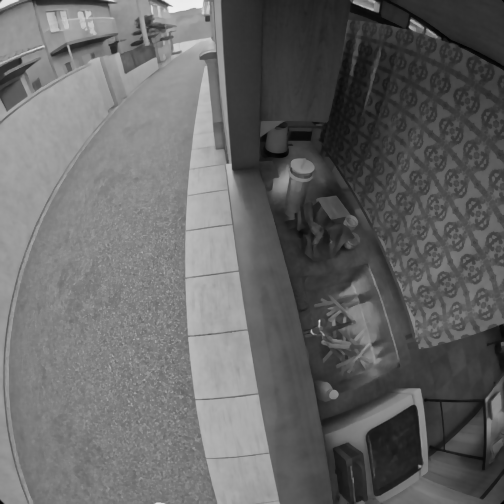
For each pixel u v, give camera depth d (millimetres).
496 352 1080
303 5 282
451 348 1268
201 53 1580
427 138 519
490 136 258
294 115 632
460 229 475
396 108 633
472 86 238
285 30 359
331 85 527
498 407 372
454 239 509
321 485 250
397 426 462
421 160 590
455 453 498
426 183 612
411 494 239
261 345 445
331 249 915
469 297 441
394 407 510
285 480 267
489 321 338
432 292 636
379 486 325
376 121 804
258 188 697
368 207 1067
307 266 880
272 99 570
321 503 217
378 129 797
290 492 246
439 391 1076
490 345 1163
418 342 686
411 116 570
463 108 317
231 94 492
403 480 303
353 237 869
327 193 1112
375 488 315
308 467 283
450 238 528
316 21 327
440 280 585
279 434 335
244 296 505
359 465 321
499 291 307
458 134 385
